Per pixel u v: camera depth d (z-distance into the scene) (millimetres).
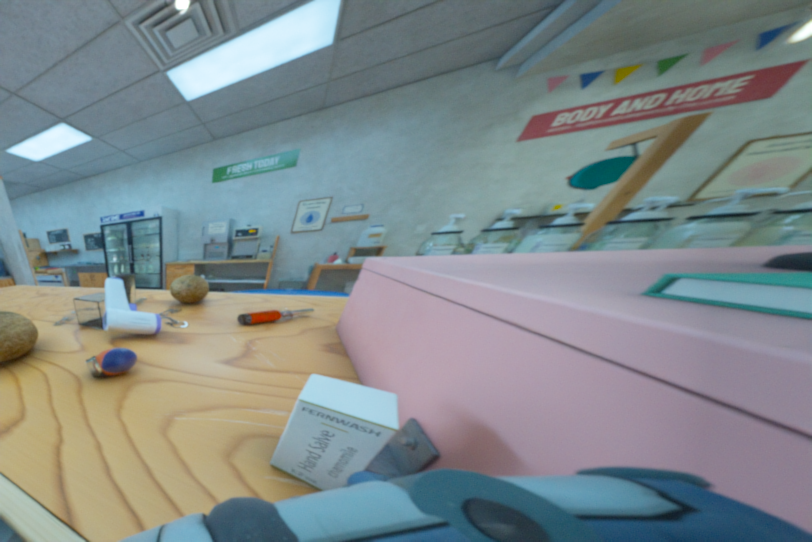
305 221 3314
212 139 3351
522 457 90
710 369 57
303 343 350
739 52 1672
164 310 590
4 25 1536
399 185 2738
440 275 166
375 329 246
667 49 1773
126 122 2774
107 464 170
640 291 97
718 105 1778
